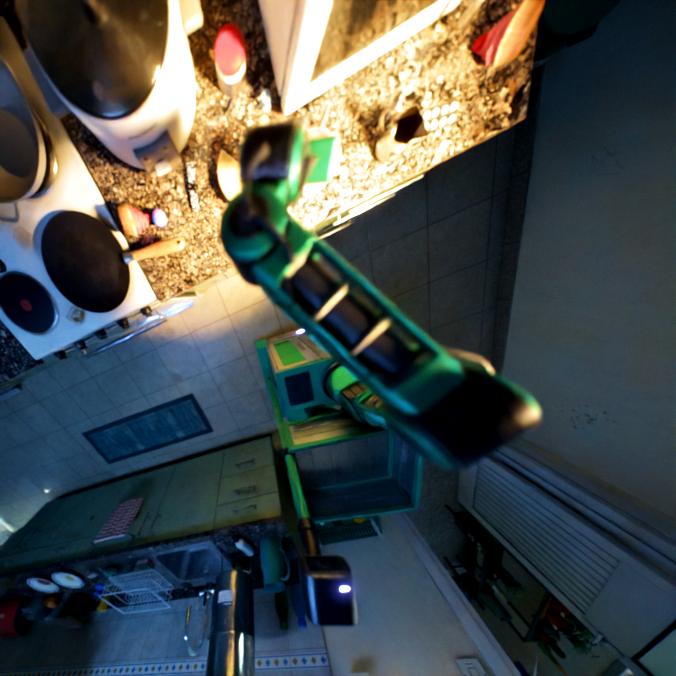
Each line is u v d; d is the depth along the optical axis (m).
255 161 0.210
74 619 1.529
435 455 0.222
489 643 0.894
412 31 0.391
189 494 1.594
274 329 1.521
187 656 1.238
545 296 1.148
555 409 1.282
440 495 2.204
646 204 0.791
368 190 0.516
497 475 1.632
